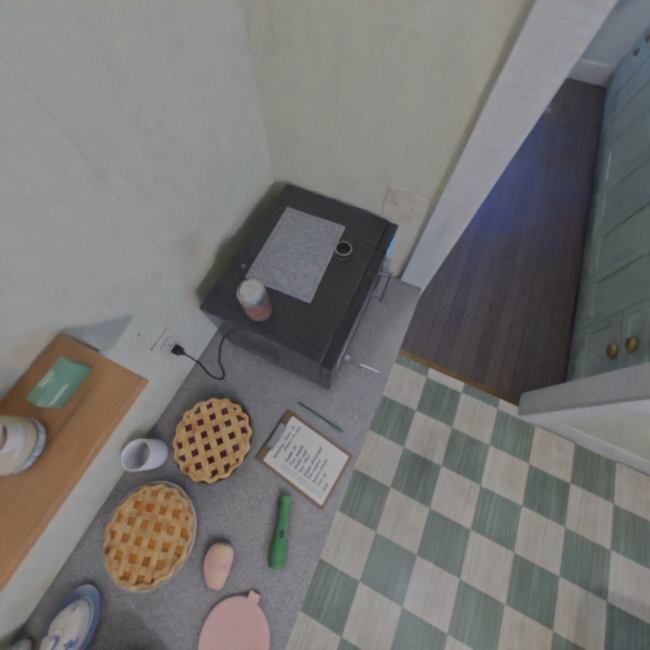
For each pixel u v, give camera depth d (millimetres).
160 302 722
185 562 779
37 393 430
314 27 571
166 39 485
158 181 579
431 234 862
